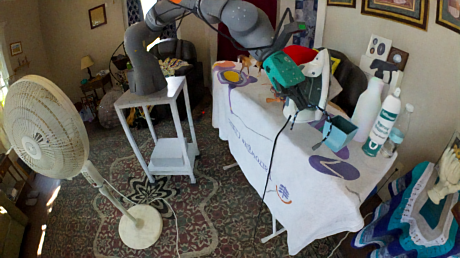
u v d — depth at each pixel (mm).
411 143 809
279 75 400
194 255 912
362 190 329
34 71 1373
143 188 1345
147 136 1969
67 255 653
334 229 390
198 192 1343
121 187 1328
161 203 1236
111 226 997
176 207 1217
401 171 914
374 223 634
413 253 324
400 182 615
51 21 1314
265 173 692
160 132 2033
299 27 315
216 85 1076
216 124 1345
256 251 938
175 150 1301
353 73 985
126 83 1848
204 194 1328
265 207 1220
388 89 891
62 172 382
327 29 1462
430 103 591
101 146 1801
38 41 1294
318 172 400
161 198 1270
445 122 474
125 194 1271
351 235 922
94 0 1556
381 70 349
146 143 1858
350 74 1010
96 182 646
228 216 1167
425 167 482
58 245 682
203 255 916
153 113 2121
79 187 1247
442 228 207
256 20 372
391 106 318
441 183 291
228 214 1180
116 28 2052
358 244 697
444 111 474
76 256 684
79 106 2388
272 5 2094
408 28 584
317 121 594
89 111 2320
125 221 1028
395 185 655
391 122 333
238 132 873
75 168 425
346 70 1042
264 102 714
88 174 603
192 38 2624
